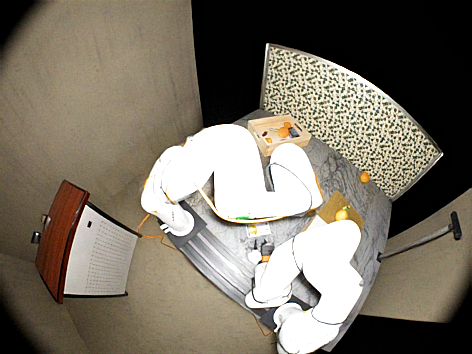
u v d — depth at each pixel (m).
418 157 0.377
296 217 0.709
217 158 0.262
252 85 1.275
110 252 0.847
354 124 0.745
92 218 0.703
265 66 0.945
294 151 0.271
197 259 0.567
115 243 0.931
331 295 0.134
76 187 0.648
